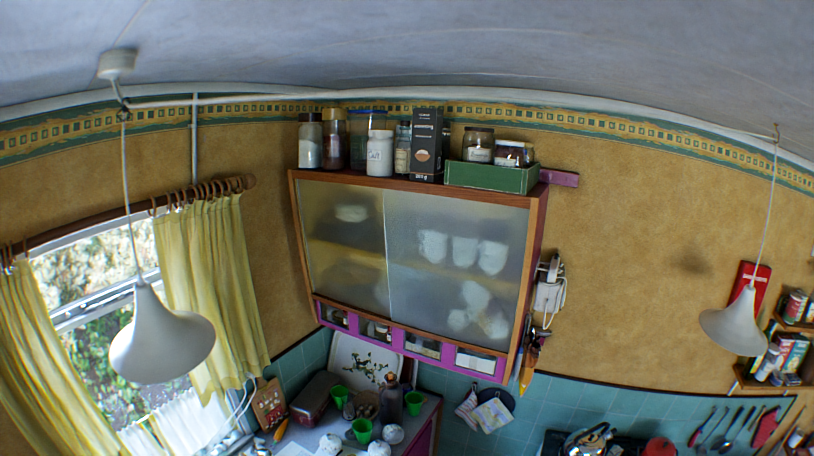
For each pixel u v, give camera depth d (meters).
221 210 0.850
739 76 0.291
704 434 0.944
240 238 0.949
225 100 0.380
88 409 0.427
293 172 1.100
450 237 0.935
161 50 0.382
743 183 0.753
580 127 1.000
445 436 1.592
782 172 0.640
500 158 0.816
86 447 0.358
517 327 0.939
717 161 0.793
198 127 0.813
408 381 1.485
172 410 0.800
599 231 1.055
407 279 1.058
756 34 0.154
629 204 0.987
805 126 0.294
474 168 0.834
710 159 0.806
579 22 0.343
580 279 1.123
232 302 0.968
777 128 0.434
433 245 0.969
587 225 1.070
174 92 0.691
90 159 0.500
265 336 1.208
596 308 1.117
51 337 0.358
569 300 1.158
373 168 0.977
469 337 1.039
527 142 1.007
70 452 0.309
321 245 1.193
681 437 1.009
